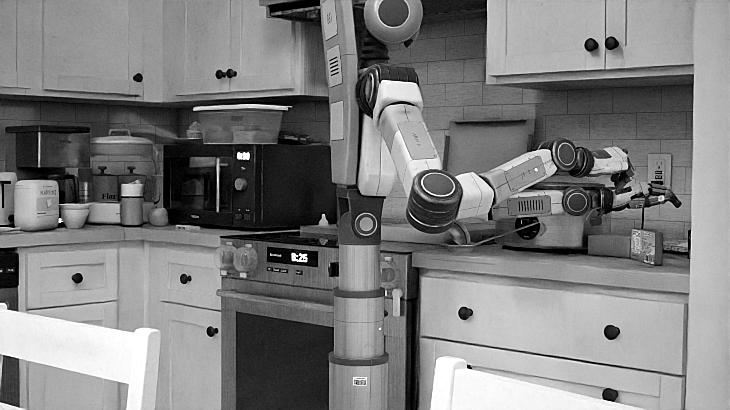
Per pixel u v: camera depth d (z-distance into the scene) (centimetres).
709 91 208.5
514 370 248.5
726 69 205.9
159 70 392.4
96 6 369.5
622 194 250.0
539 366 243.6
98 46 370.8
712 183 208.5
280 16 330.8
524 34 279.6
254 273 307.9
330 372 241.6
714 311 208.8
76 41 364.0
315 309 282.6
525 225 267.3
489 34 289.1
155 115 427.3
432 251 269.7
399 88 215.7
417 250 272.4
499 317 251.2
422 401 268.5
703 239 210.1
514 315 248.2
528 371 245.8
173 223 379.2
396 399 271.1
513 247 284.6
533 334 244.6
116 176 399.3
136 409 136.3
